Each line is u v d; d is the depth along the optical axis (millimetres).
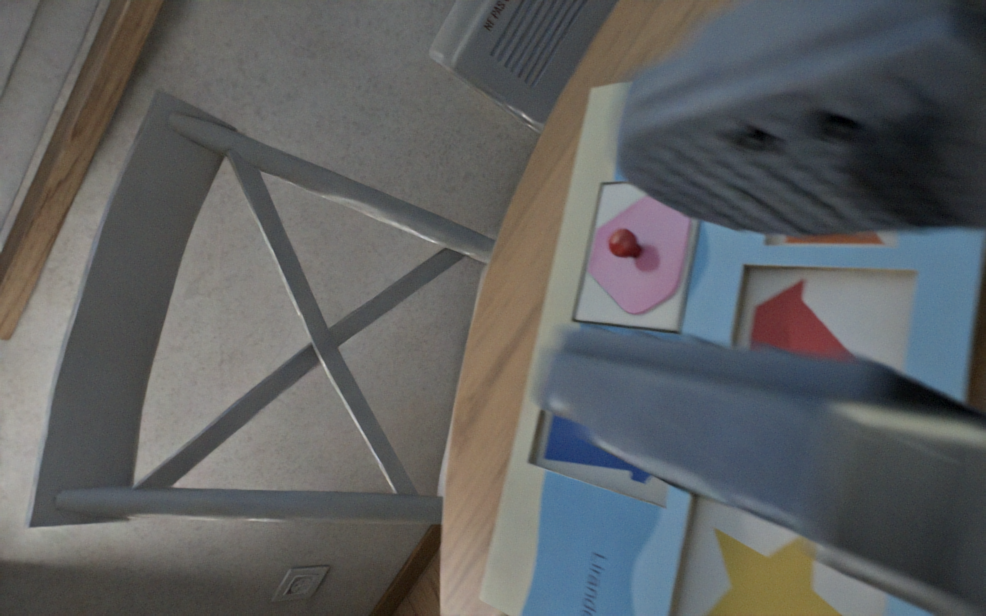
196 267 745
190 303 765
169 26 602
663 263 313
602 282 334
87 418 551
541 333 355
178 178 593
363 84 741
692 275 302
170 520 927
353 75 728
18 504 778
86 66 567
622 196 341
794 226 93
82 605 919
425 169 852
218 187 710
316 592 1226
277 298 830
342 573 1241
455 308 1024
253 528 1034
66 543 847
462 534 370
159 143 574
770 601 251
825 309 265
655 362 62
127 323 579
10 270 575
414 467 1188
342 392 690
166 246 600
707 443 53
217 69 645
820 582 241
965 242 232
